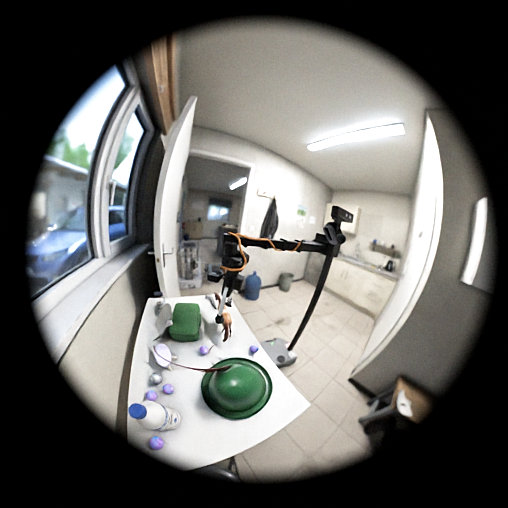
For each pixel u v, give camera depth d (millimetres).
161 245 535
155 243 494
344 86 246
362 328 1252
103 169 189
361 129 592
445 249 198
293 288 2457
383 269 1468
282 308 1770
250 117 848
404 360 258
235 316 604
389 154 678
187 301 618
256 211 1758
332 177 1987
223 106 659
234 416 131
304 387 581
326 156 1354
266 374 298
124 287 417
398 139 417
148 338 292
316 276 2538
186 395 156
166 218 627
